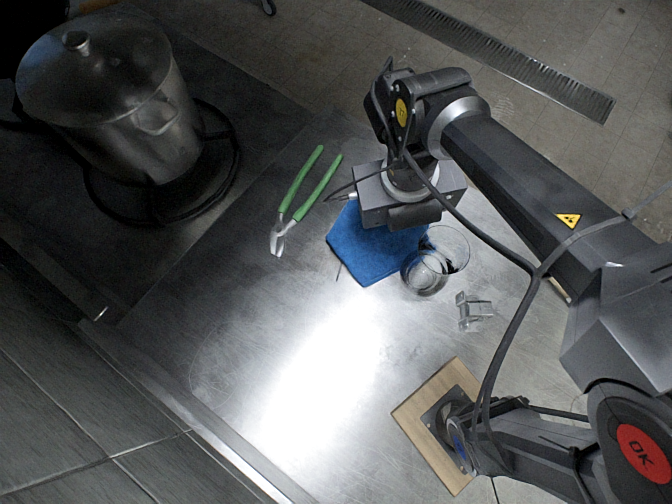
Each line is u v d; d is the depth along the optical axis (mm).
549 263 189
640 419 142
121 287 693
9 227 603
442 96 277
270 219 645
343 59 1935
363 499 494
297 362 558
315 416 531
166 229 738
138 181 671
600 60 1984
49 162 789
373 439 522
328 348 567
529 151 230
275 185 670
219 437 448
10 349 419
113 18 579
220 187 757
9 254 734
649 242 172
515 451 298
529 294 202
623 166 1734
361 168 444
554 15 2106
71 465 318
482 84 1896
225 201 765
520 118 1822
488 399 252
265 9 2005
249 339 568
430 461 498
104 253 717
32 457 294
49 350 486
